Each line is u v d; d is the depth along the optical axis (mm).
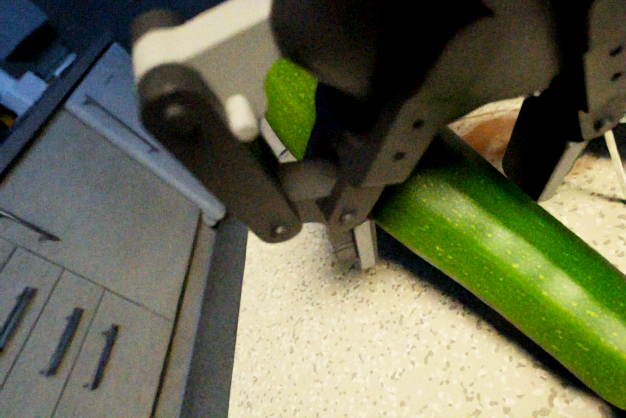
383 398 202
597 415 149
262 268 328
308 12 62
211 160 79
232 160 81
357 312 243
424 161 136
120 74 1820
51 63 2236
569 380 159
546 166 134
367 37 68
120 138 1646
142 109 65
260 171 86
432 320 210
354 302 249
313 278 284
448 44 64
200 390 1427
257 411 247
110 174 1573
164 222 1689
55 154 1416
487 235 131
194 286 1753
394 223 145
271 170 113
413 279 232
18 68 2152
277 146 437
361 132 98
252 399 255
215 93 76
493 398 172
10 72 2102
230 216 2031
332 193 107
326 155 120
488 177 137
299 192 110
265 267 326
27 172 1304
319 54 68
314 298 272
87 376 1173
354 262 268
